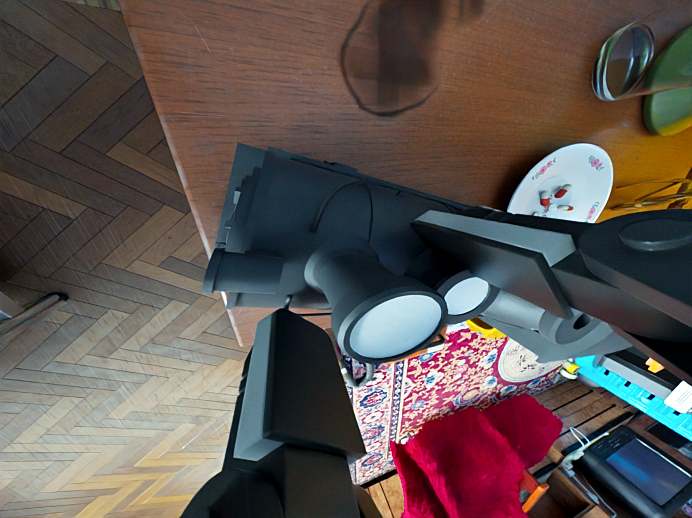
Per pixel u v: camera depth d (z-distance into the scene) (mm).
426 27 139
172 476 1036
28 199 514
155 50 107
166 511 1125
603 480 1767
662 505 1565
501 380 1819
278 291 63
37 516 880
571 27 172
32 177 502
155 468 981
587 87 200
